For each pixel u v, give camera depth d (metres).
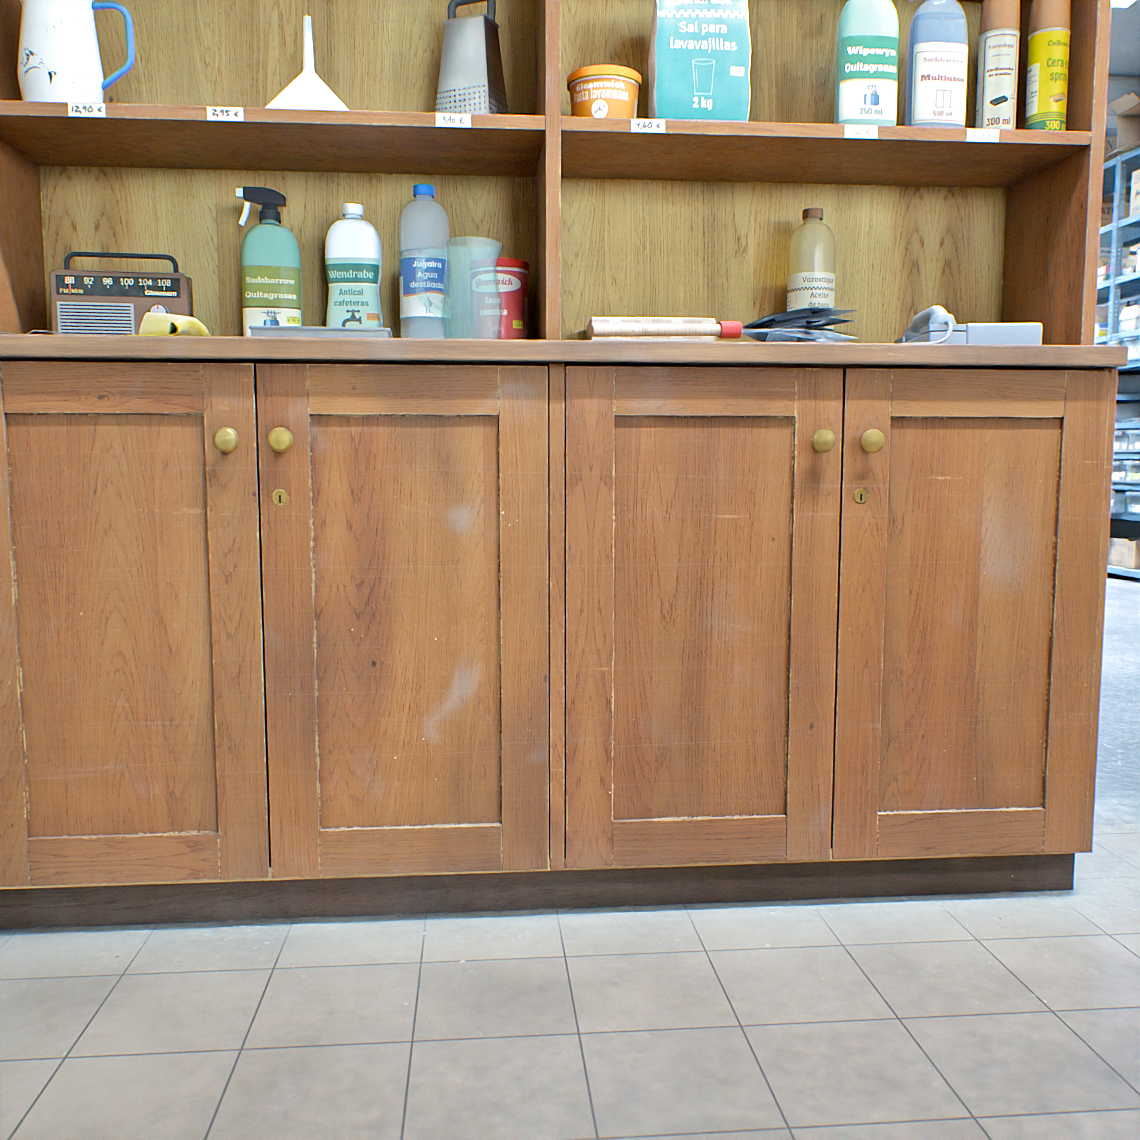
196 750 1.514
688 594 1.554
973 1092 1.154
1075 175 1.638
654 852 1.582
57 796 1.503
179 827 1.523
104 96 1.708
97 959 1.462
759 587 1.562
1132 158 6.126
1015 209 1.821
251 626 1.495
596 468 1.514
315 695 1.513
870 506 1.556
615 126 1.535
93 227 1.727
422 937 1.530
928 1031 1.277
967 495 1.575
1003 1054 1.228
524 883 1.618
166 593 1.487
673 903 1.642
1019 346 1.527
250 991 1.374
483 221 1.780
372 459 1.493
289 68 1.728
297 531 1.487
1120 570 6.160
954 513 1.576
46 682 1.486
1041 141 1.591
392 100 1.747
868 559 1.564
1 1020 1.302
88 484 1.463
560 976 1.414
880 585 1.570
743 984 1.393
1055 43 1.602
